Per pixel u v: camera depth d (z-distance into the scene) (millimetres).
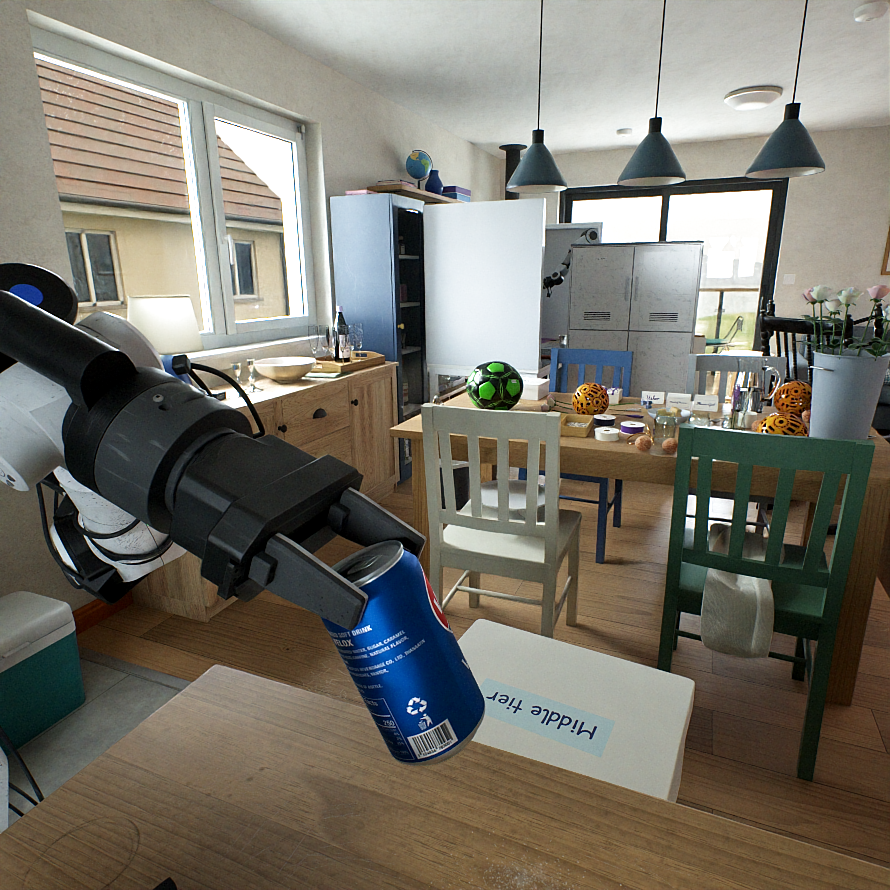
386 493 3619
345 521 383
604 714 689
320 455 2885
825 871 393
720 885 384
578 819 431
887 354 1788
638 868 395
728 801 1523
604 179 5722
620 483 3076
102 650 2159
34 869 399
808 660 1735
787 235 5268
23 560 2062
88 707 1874
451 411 1734
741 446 1444
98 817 436
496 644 821
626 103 4117
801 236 5231
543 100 4026
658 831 421
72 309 668
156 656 2121
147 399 356
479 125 4682
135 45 2264
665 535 3063
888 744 1704
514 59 3255
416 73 3467
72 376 339
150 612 2400
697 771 1614
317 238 3515
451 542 1939
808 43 3077
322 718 531
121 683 1983
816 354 1827
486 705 705
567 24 2807
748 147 5220
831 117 4558
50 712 1789
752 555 1798
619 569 2715
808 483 1758
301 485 351
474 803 444
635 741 650
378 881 388
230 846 413
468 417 1714
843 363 1746
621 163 5632
